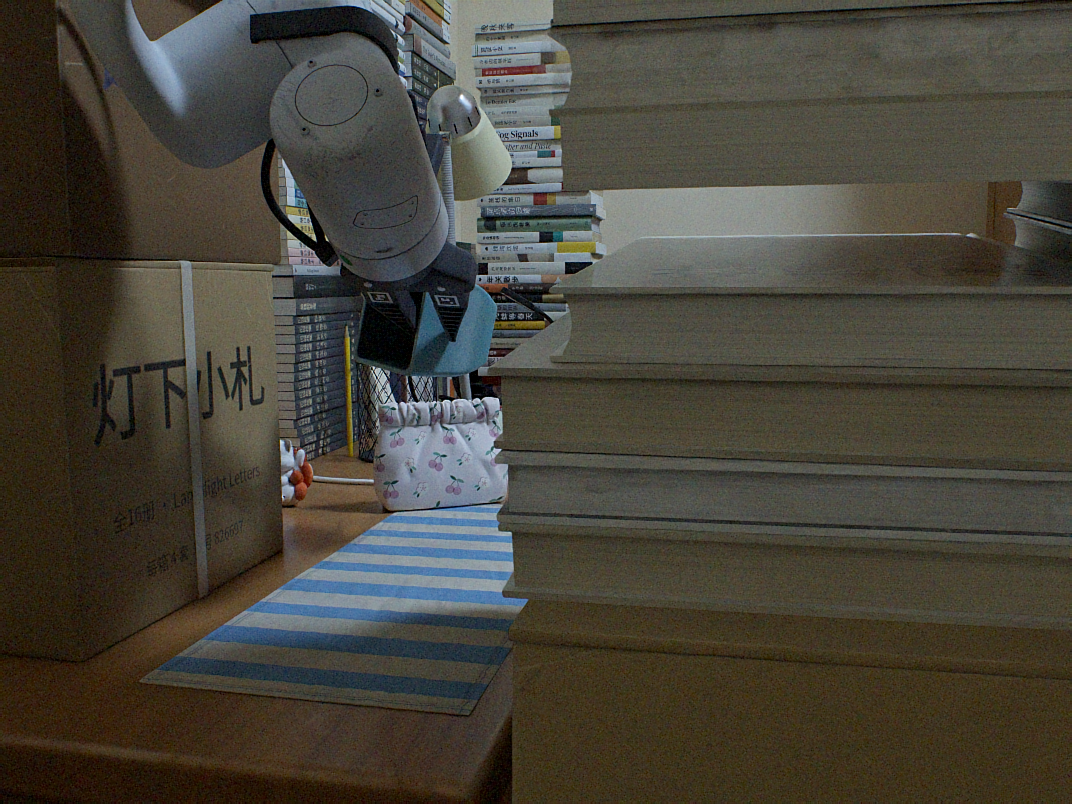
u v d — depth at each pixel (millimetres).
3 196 532
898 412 325
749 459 339
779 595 346
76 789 459
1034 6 300
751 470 335
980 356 326
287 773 436
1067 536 319
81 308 546
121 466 585
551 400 353
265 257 760
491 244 1735
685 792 326
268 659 560
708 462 337
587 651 329
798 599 344
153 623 623
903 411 325
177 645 584
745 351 344
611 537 353
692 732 323
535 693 334
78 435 546
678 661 322
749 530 340
